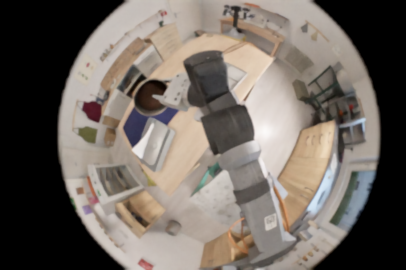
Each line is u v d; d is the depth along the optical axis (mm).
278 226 66
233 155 102
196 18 1111
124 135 523
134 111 538
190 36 1687
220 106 129
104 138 1103
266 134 1374
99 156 912
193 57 111
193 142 512
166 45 1132
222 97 125
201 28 1620
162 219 1200
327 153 529
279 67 1535
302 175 785
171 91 192
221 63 92
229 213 432
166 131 452
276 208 80
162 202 1257
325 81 894
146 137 444
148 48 813
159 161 447
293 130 1375
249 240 707
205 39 620
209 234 1168
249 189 93
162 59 1385
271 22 675
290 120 1395
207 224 1207
